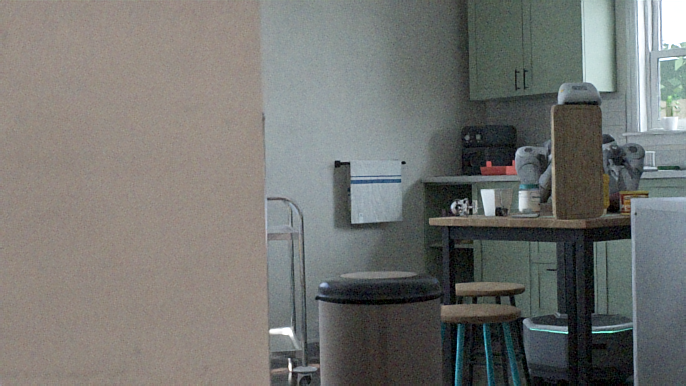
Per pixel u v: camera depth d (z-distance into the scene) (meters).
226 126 0.714
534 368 4.712
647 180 5.515
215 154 0.708
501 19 6.578
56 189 0.633
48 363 0.629
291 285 5.110
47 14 0.629
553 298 5.992
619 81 6.343
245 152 0.724
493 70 6.638
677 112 6.107
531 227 3.656
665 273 2.090
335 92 6.237
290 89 6.017
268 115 5.914
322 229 6.168
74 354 0.640
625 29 6.300
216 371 0.708
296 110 6.045
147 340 0.673
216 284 0.708
